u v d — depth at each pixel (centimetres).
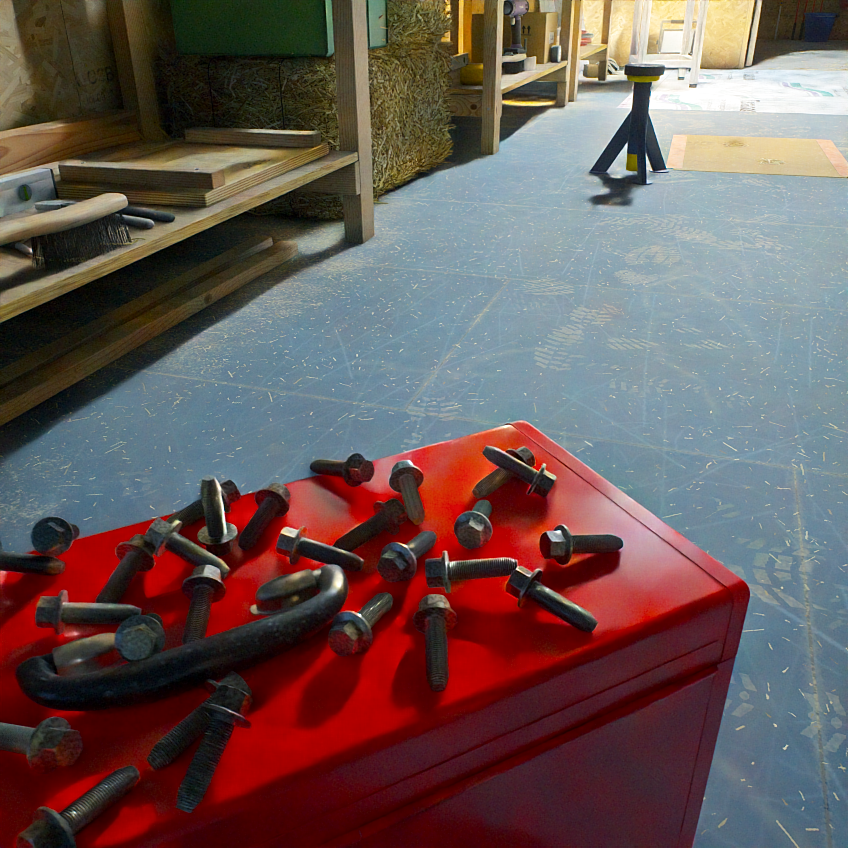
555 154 279.6
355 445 103.4
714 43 546.3
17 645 38.6
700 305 147.0
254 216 208.0
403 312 145.5
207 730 31.7
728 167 255.5
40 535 42.1
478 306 147.8
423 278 162.3
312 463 52.0
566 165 262.4
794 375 120.4
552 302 149.2
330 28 185.2
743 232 189.6
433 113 255.7
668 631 40.0
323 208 201.3
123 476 97.4
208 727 31.8
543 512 47.9
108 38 185.4
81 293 156.5
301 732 33.9
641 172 236.2
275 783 31.9
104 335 130.1
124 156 159.0
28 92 166.5
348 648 36.6
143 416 111.1
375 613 38.7
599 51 483.9
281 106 195.5
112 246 110.4
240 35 190.1
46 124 159.8
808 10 809.5
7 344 134.3
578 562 43.7
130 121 176.8
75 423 109.5
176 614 40.4
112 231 110.9
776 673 68.5
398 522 45.6
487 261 171.9
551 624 39.5
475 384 118.8
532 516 47.6
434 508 48.4
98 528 88.0
